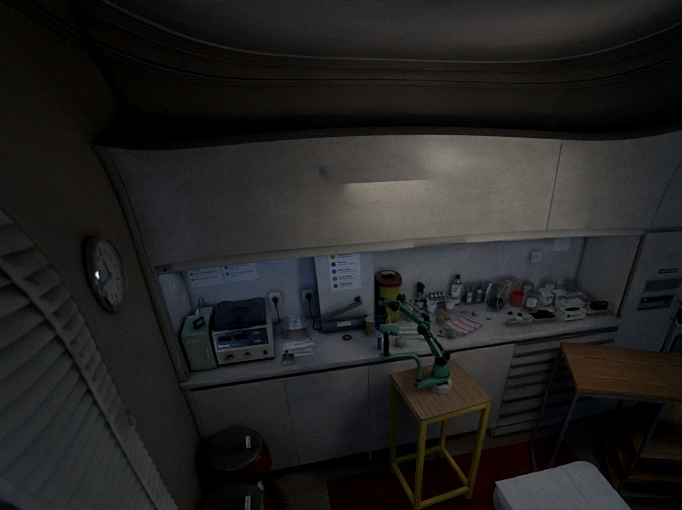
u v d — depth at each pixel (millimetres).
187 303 2487
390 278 2669
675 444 2557
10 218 884
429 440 3265
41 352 902
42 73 1448
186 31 1692
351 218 1961
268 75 1955
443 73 2141
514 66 2173
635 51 2348
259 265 2548
